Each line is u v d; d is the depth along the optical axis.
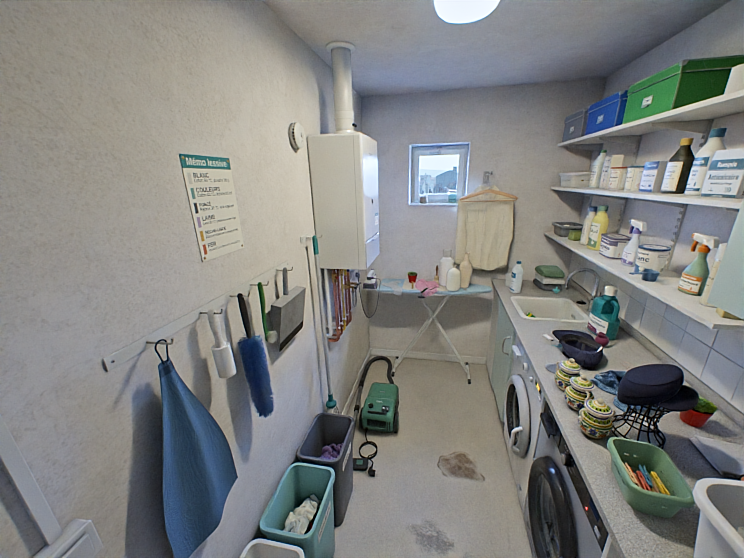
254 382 1.132
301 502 1.566
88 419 0.642
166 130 0.791
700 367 1.322
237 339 1.110
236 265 1.087
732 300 0.822
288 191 1.431
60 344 0.588
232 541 1.134
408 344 3.243
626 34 1.542
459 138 2.525
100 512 0.674
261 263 1.239
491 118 2.436
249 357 1.098
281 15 1.280
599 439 1.097
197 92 0.885
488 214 2.558
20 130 0.520
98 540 0.633
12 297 0.519
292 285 1.511
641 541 0.792
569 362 1.326
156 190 0.771
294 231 1.507
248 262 1.154
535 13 1.317
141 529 0.772
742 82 1.011
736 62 1.144
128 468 0.731
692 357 1.365
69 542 0.582
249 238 1.154
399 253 2.940
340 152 1.575
